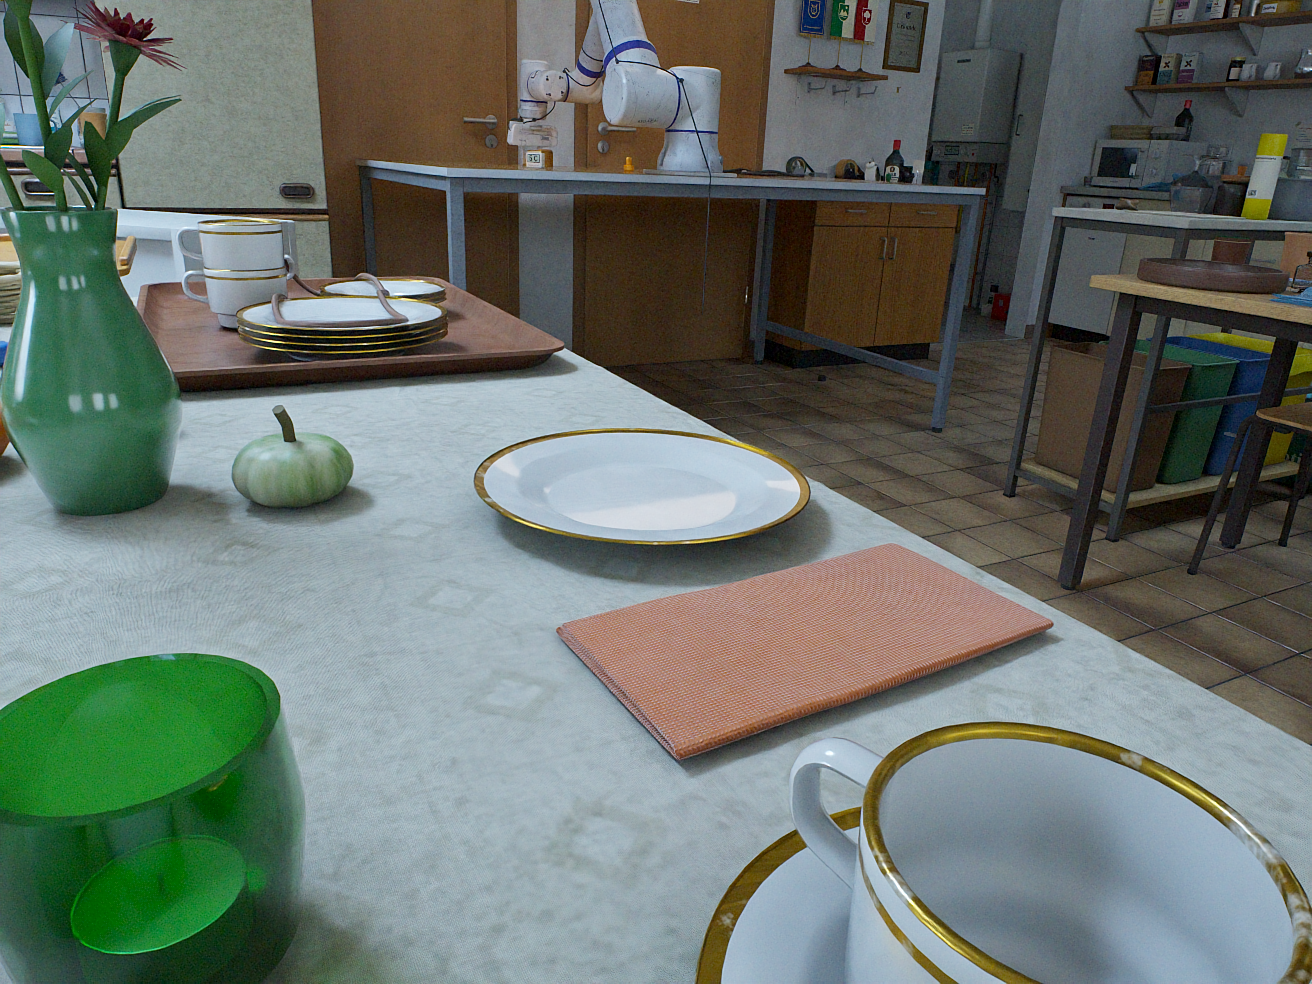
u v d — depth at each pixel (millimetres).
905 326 4535
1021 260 5435
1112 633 1960
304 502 487
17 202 440
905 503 2673
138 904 209
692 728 307
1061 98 5043
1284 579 2268
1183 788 192
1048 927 214
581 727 319
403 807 275
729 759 304
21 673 334
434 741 307
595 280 4050
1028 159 5845
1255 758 317
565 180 2422
